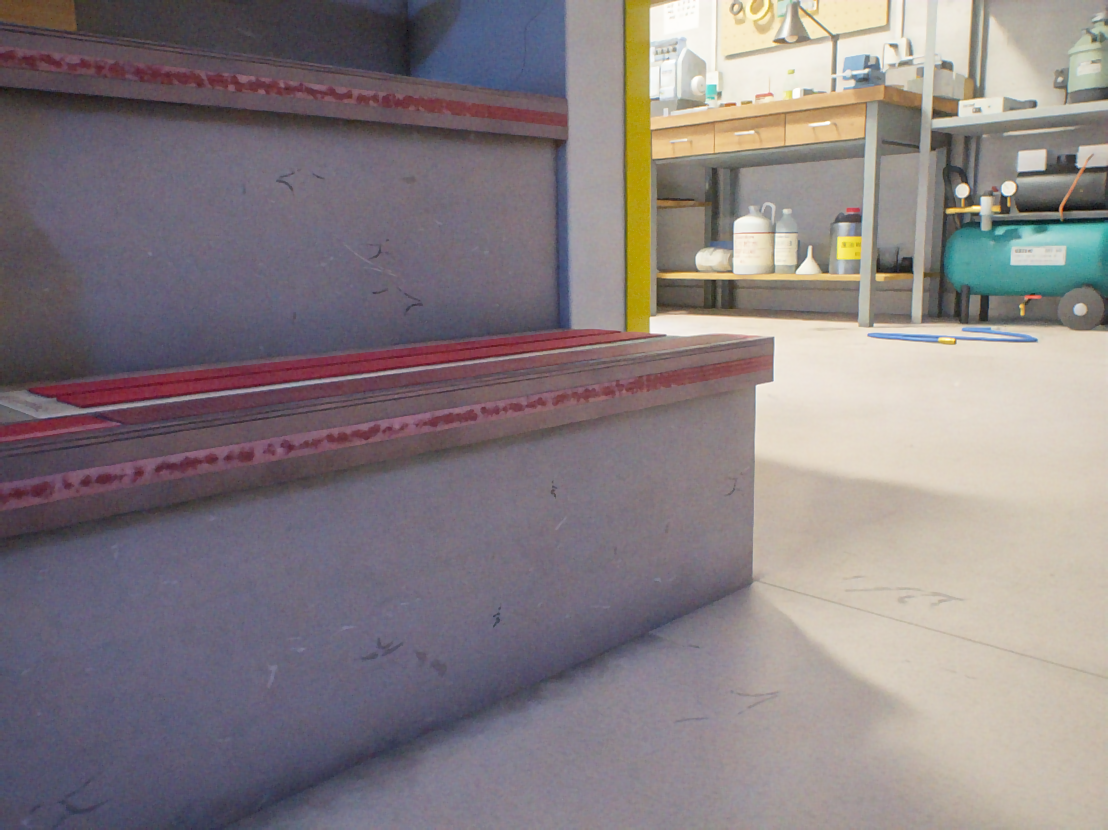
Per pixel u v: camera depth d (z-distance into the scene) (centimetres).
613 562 70.2
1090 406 169.9
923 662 68.0
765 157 377.0
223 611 48.6
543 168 93.1
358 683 55.1
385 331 82.2
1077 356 241.8
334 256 77.8
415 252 83.5
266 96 70.0
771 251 374.9
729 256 390.5
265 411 46.8
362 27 104.0
